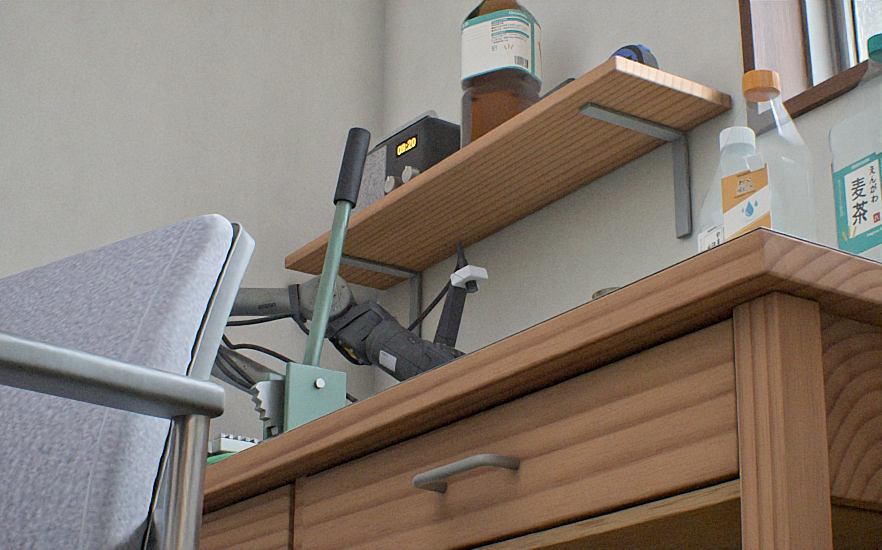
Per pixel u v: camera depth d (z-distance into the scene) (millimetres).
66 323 1197
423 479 1393
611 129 2077
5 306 1290
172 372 1029
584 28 2334
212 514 1835
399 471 1502
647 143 2115
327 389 1953
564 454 1290
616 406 1245
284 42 2749
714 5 2085
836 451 1122
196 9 2670
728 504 1136
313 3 2806
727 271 1112
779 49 2016
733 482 1123
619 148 2131
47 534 1056
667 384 1198
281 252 2629
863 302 1136
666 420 1191
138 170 2528
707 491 1144
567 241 2268
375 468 1540
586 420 1274
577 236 2250
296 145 2703
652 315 1174
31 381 950
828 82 1856
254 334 2559
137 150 2537
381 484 1525
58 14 2525
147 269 1187
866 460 1137
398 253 2514
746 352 1123
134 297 1166
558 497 1285
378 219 2383
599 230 2208
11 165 2410
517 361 1309
